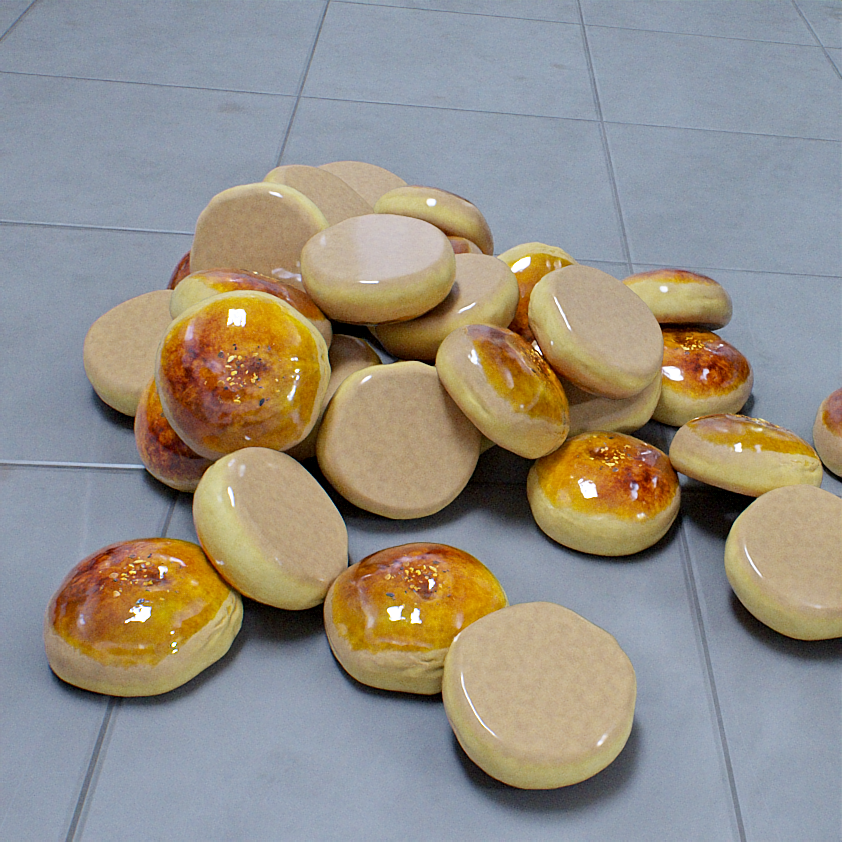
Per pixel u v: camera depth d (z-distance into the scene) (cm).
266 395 70.0
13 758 59.7
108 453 78.7
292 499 69.6
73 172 108.5
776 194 123.1
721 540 79.3
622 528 75.1
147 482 76.9
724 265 109.6
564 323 77.9
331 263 78.0
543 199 115.7
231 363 69.7
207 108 122.7
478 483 80.9
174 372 69.6
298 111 124.9
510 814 60.6
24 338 87.6
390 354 91.7
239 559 64.8
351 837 58.5
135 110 120.3
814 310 105.0
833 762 65.8
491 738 59.4
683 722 66.7
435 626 64.9
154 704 63.3
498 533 77.2
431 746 63.3
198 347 69.6
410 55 141.2
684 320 90.6
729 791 63.4
